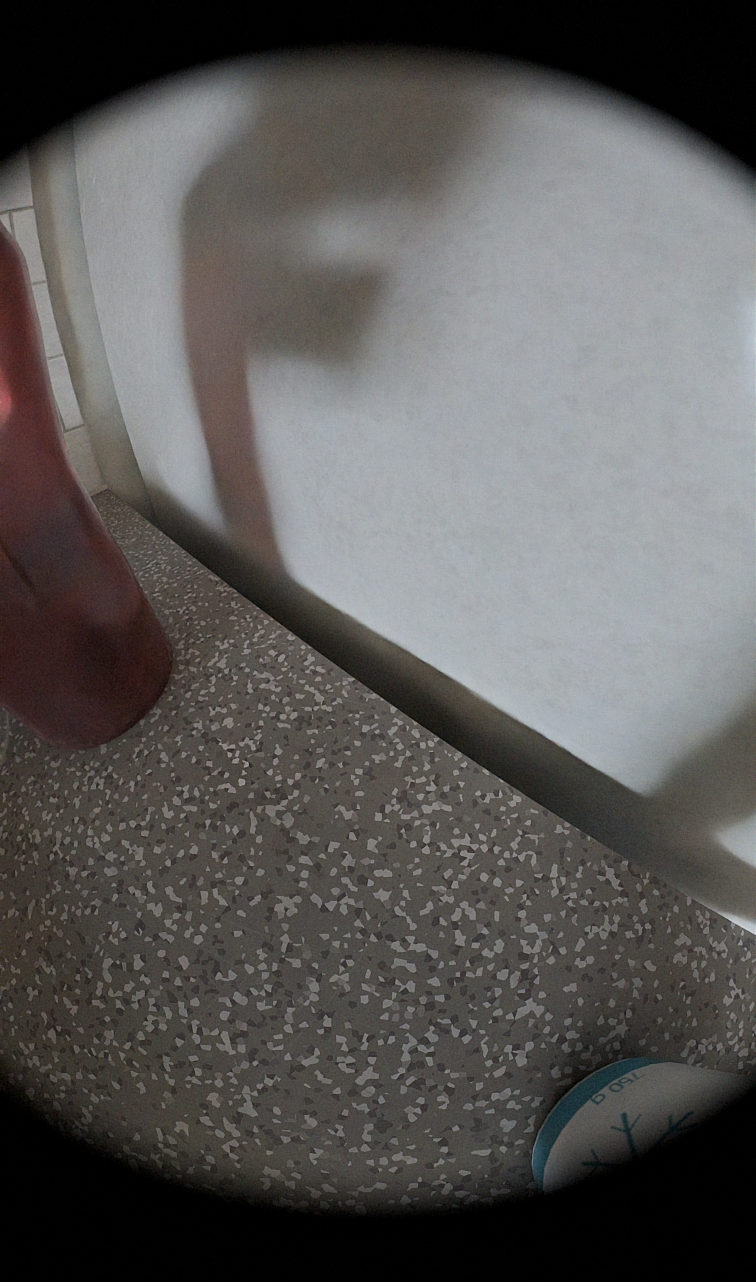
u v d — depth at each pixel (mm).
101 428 276
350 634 183
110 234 110
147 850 87
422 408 85
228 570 258
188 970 63
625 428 56
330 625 193
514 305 54
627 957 62
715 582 59
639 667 83
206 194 68
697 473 51
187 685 134
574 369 56
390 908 80
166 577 187
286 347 100
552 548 85
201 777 107
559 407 63
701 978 51
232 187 62
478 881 85
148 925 71
